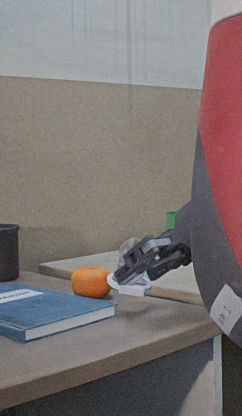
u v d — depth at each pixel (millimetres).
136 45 1508
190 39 1657
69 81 1351
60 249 1308
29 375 598
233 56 324
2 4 1230
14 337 719
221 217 293
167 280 1063
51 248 1290
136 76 1503
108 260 1273
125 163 1462
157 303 901
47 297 870
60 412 1069
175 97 1602
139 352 701
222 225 291
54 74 1322
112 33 1451
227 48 329
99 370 655
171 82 1593
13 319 749
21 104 1256
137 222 1480
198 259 310
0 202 1206
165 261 803
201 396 851
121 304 899
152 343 717
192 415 862
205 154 320
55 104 1320
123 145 1460
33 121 1276
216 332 806
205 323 791
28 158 1262
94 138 1396
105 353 672
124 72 1474
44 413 1102
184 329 763
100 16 1426
